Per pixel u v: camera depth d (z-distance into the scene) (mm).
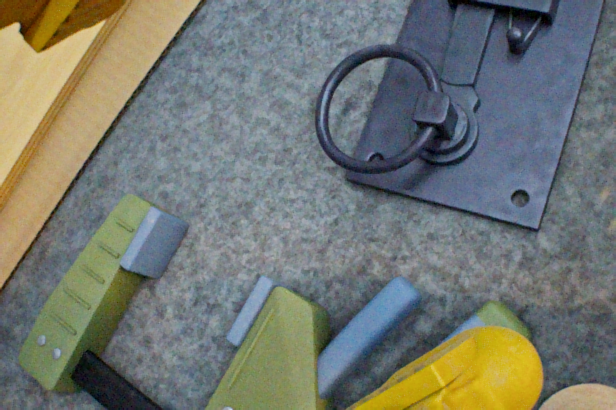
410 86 374
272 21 425
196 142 418
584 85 346
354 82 393
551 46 353
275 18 425
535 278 328
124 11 463
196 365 376
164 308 393
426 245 351
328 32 409
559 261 326
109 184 432
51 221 440
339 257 365
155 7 455
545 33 356
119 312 395
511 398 165
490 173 345
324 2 416
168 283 397
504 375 165
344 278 361
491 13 364
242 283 380
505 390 164
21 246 438
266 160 398
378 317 323
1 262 441
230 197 399
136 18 458
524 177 338
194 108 426
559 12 357
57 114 457
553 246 329
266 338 336
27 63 469
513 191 338
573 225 329
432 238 351
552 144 338
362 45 398
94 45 456
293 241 377
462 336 178
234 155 406
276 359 332
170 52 446
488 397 163
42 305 424
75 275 388
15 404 410
